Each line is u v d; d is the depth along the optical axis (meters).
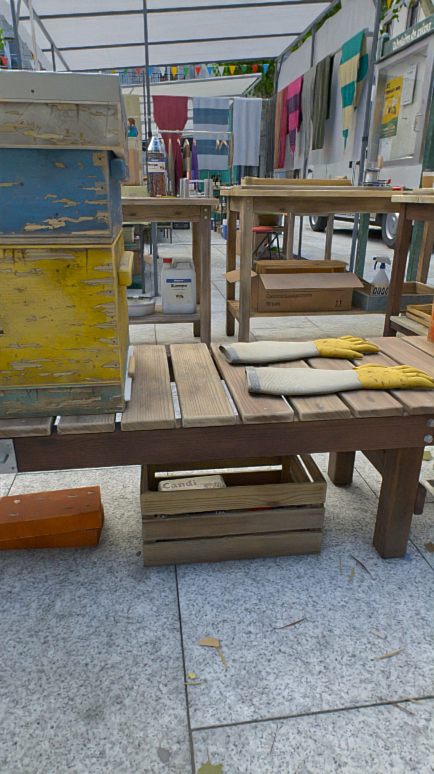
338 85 4.461
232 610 1.035
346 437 0.983
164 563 1.151
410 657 0.932
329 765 0.756
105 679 0.886
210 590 1.086
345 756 0.768
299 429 0.961
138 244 4.330
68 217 0.796
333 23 4.514
